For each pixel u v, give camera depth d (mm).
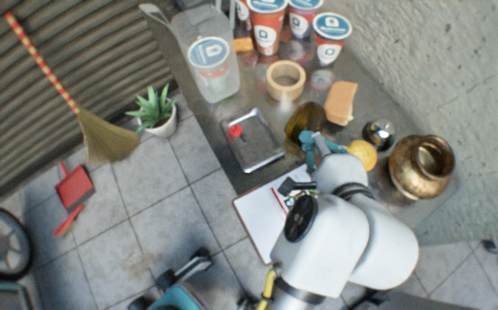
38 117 1177
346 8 619
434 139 455
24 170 1408
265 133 606
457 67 415
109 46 1120
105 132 1260
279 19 580
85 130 1194
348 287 1147
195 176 1402
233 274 1203
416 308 650
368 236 210
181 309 794
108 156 1374
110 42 1106
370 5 539
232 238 1270
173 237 1283
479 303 1034
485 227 503
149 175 1417
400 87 598
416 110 584
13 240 1287
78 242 1282
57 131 1356
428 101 532
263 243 514
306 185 351
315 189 355
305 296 202
